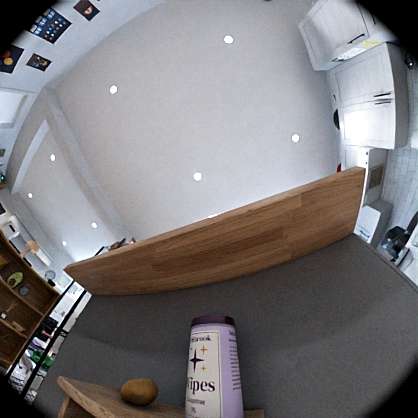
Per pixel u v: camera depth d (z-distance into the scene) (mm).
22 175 1600
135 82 1191
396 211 799
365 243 291
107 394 109
